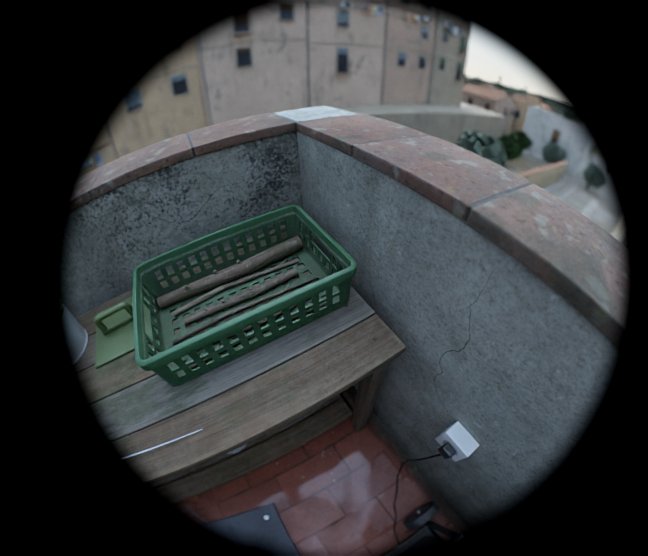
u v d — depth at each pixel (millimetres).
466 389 480
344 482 884
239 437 388
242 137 595
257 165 677
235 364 489
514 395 368
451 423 574
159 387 435
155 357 360
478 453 508
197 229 687
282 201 800
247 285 634
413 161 432
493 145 14117
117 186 470
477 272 365
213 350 439
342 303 588
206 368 459
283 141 673
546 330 286
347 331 553
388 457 960
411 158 443
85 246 488
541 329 293
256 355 506
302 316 532
